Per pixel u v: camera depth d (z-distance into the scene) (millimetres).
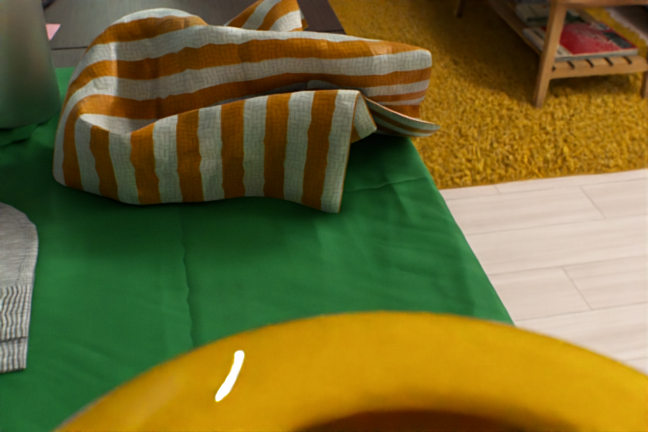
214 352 124
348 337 124
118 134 416
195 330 376
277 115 419
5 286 392
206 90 442
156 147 419
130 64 463
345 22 2832
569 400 113
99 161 433
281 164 439
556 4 2174
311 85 455
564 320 1654
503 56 2627
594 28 2483
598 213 1964
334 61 438
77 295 394
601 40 2410
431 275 409
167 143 419
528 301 1699
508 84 2483
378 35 2755
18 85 497
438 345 122
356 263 419
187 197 450
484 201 1995
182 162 427
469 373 116
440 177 2054
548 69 2284
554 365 119
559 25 2210
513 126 2264
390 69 447
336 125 417
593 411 111
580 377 117
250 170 445
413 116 527
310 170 432
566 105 2398
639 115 2333
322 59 437
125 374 353
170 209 454
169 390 115
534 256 1822
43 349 364
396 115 451
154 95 465
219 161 432
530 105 2394
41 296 393
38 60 500
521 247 1848
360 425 163
